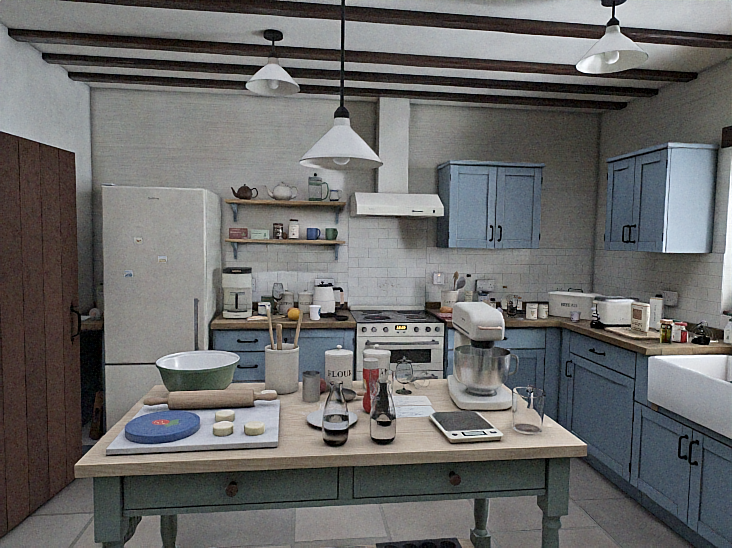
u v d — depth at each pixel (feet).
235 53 9.093
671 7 7.317
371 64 9.874
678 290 10.481
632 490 9.366
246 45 8.918
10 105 8.508
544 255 13.349
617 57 7.002
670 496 8.133
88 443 10.411
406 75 10.418
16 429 8.078
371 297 12.833
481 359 5.637
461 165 11.831
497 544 7.872
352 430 5.036
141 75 10.761
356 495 4.667
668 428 8.149
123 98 11.780
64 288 9.250
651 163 9.879
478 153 12.956
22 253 8.146
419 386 6.602
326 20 7.927
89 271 11.729
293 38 8.657
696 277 10.006
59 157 9.040
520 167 12.018
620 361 9.381
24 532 7.987
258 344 10.642
